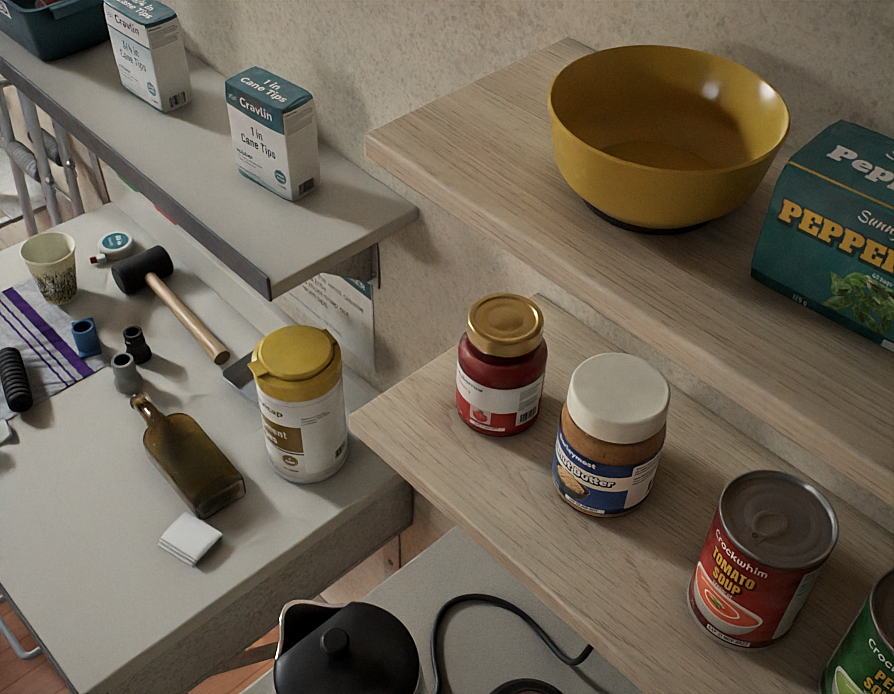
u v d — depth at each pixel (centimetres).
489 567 112.0
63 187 195.0
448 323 110.5
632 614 70.8
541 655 104.5
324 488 129.3
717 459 80.8
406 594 109.4
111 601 117.2
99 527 124.5
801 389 50.4
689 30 67.8
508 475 79.4
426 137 66.0
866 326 52.5
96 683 110.0
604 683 102.4
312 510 126.8
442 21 86.4
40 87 118.8
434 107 68.7
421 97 94.0
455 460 80.4
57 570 120.1
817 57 61.6
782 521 63.5
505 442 81.8
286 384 116.4
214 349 143.4
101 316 151.6
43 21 118.4
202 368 144.2
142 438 134.8
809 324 53.8
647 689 67.9
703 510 77.2
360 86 100.7
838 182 49.9
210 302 154.2
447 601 108.9
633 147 64.1
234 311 152.8
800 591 63.8
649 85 63.8
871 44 58.7
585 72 61.9
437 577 111.0
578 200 61.4
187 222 101.2
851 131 53.2
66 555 121.6
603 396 70.5
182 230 155.6
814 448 49.4
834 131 53.2
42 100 116.9
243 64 116.7
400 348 121.9
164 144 110.7
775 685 67.1
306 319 138.7
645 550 74.6
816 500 65.0
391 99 97.8
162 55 110.5
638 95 64.2
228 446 134.0
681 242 58.6
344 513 127.4
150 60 110.2
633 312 54.6
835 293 52.8
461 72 87.9
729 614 66.6
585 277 56.4
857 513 77.3
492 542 75.0
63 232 165.8
